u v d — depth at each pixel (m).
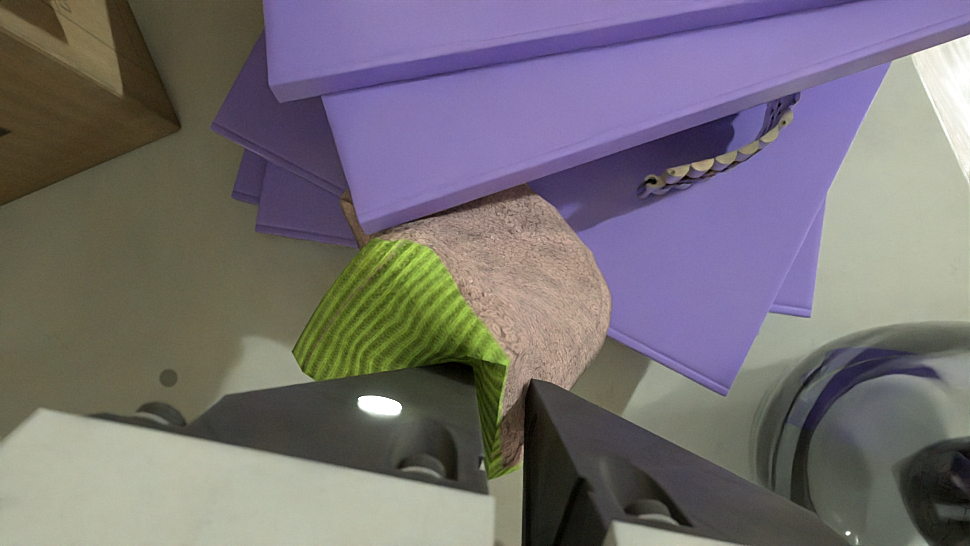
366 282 0.120
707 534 0.070
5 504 0.051
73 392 0.286
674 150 0.267
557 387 0.126
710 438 0.289
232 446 0.061
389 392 0.097
